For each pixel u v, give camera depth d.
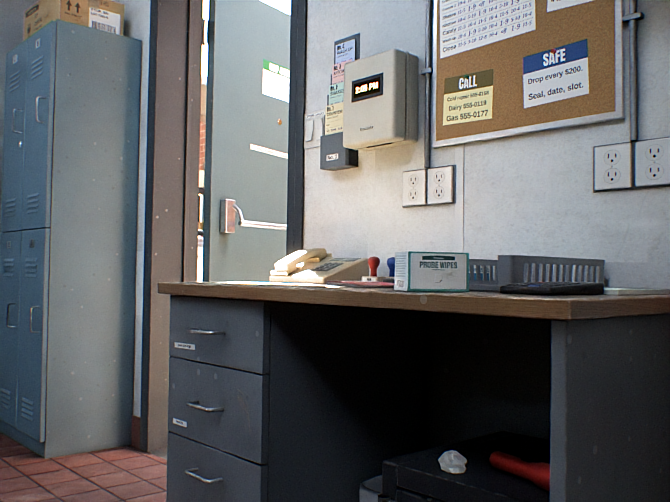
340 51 2.080
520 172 1.612
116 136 2.990
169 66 2.988
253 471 1.416
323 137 2.058
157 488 2.419
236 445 1.464
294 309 1.461
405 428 1.691
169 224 2.980
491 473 1.208
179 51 3.022
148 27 3.041
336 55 2.093
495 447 1.392
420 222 1.835
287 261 1.835
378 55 1.829
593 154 1.474
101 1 3.045
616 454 1.006
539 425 1.506
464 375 1.660
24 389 2.911
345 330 1.559
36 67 2.929
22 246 2.985
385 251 1.927
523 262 1.211
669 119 1.361
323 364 1.514
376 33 1.980
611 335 0.999
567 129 1.526
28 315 2.901
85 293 2.889
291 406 1.452
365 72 1.864
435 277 1.124
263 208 3.336
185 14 3.044
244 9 3.233
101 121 2.945
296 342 1.463
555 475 0.919
